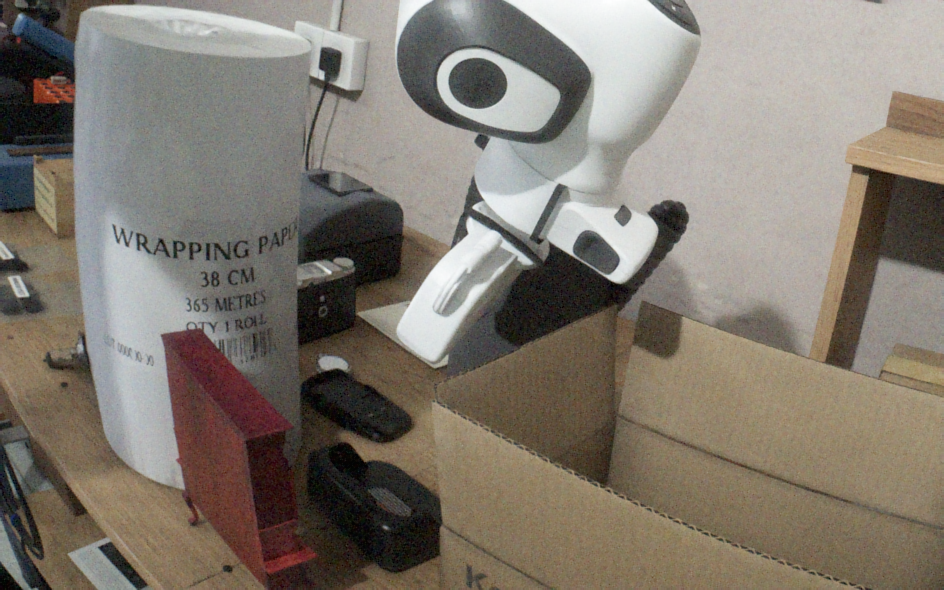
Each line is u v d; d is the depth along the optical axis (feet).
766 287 3.342
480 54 1.373
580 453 1.876
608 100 1.536
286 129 1.775
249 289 1.661
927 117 3.058
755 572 1.061
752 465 1.873
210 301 1.564
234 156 1.608
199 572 1.234
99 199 1.451
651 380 2.012
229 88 1.583
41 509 2.605
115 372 1.464
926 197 3.116
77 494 1.294
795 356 1.873
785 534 1.822
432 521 1.637
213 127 1.558
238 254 1.629
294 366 1.884
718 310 3.418
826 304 2.614
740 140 3.416
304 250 2.869
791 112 3.339
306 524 1.589
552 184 1.589
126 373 1.461
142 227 1.465
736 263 3.397
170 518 1.367
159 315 1.483
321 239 2.945
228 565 1.305
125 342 1.459
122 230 1.452
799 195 3.309
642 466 2.000
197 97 1.525
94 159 1.452
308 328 2.557
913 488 1.707
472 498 1.318
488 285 1.545
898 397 1.759
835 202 3.252
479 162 1.692
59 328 1.918
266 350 1.718
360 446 2.040
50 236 2.477
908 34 3.176
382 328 2.845
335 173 3.358
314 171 3.328
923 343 3.081
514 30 1.399
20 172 2.532
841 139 3.256
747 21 3.428
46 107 3.471
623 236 1.673
